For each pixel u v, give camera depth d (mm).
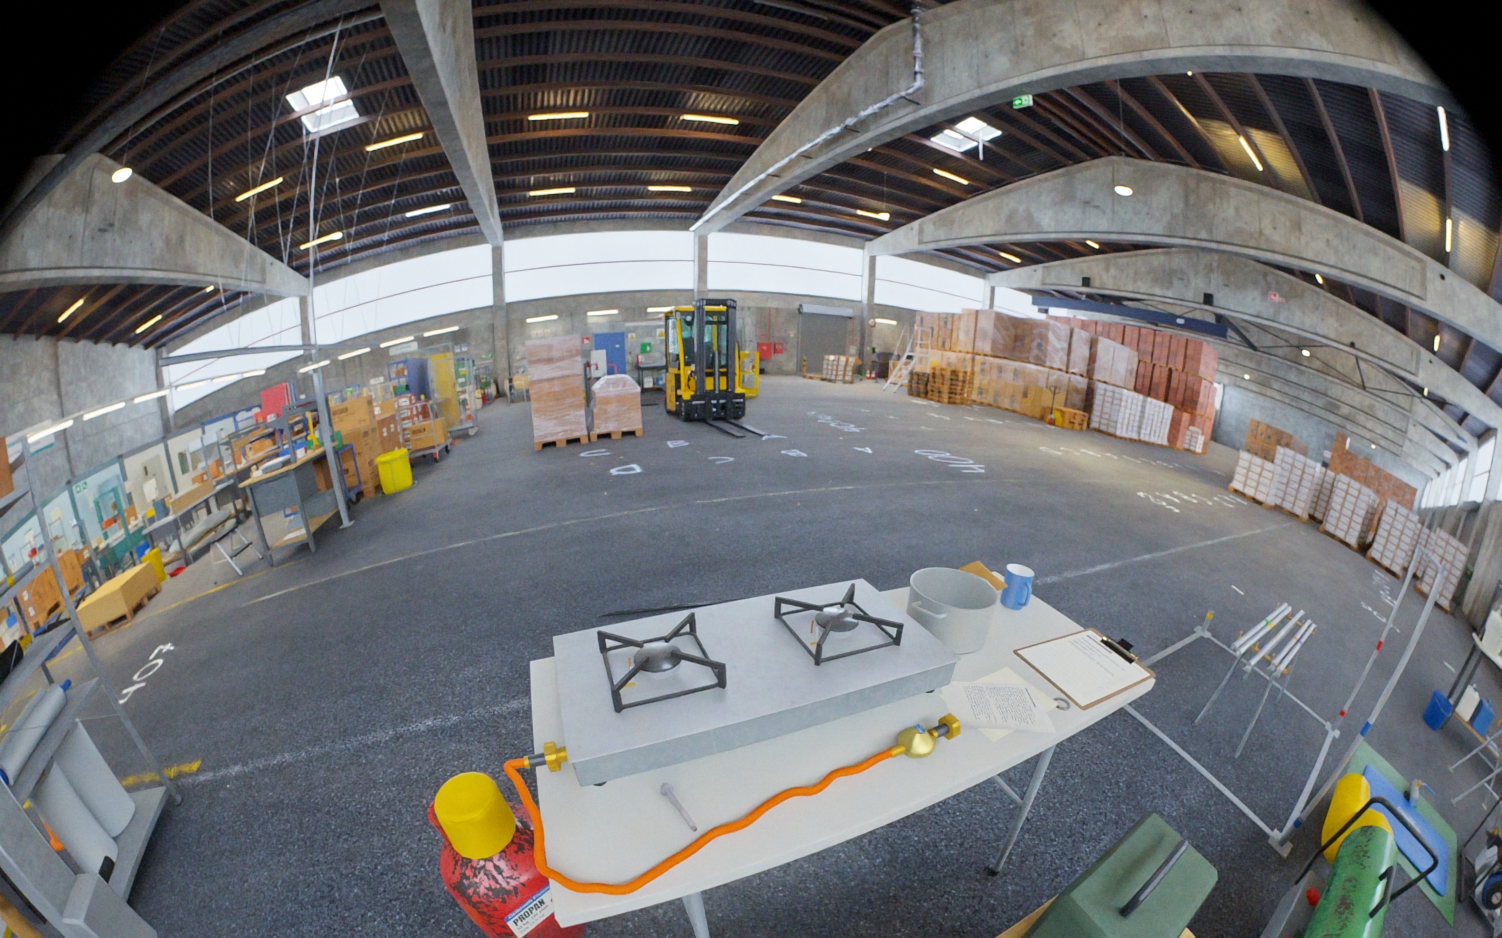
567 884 572
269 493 3153
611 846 643
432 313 14795
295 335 12143
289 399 2970
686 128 9557
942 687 955
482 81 5277
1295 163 2838
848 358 17248
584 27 4347
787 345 21631
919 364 17780
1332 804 1218
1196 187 6269
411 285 13703
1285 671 1403
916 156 11133
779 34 5483
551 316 16995
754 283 19476
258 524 3186
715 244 17829
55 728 496
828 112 7775
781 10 4626
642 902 587
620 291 17553
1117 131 6452
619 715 745
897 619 1003
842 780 759
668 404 9006
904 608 1218
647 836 661
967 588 1152
